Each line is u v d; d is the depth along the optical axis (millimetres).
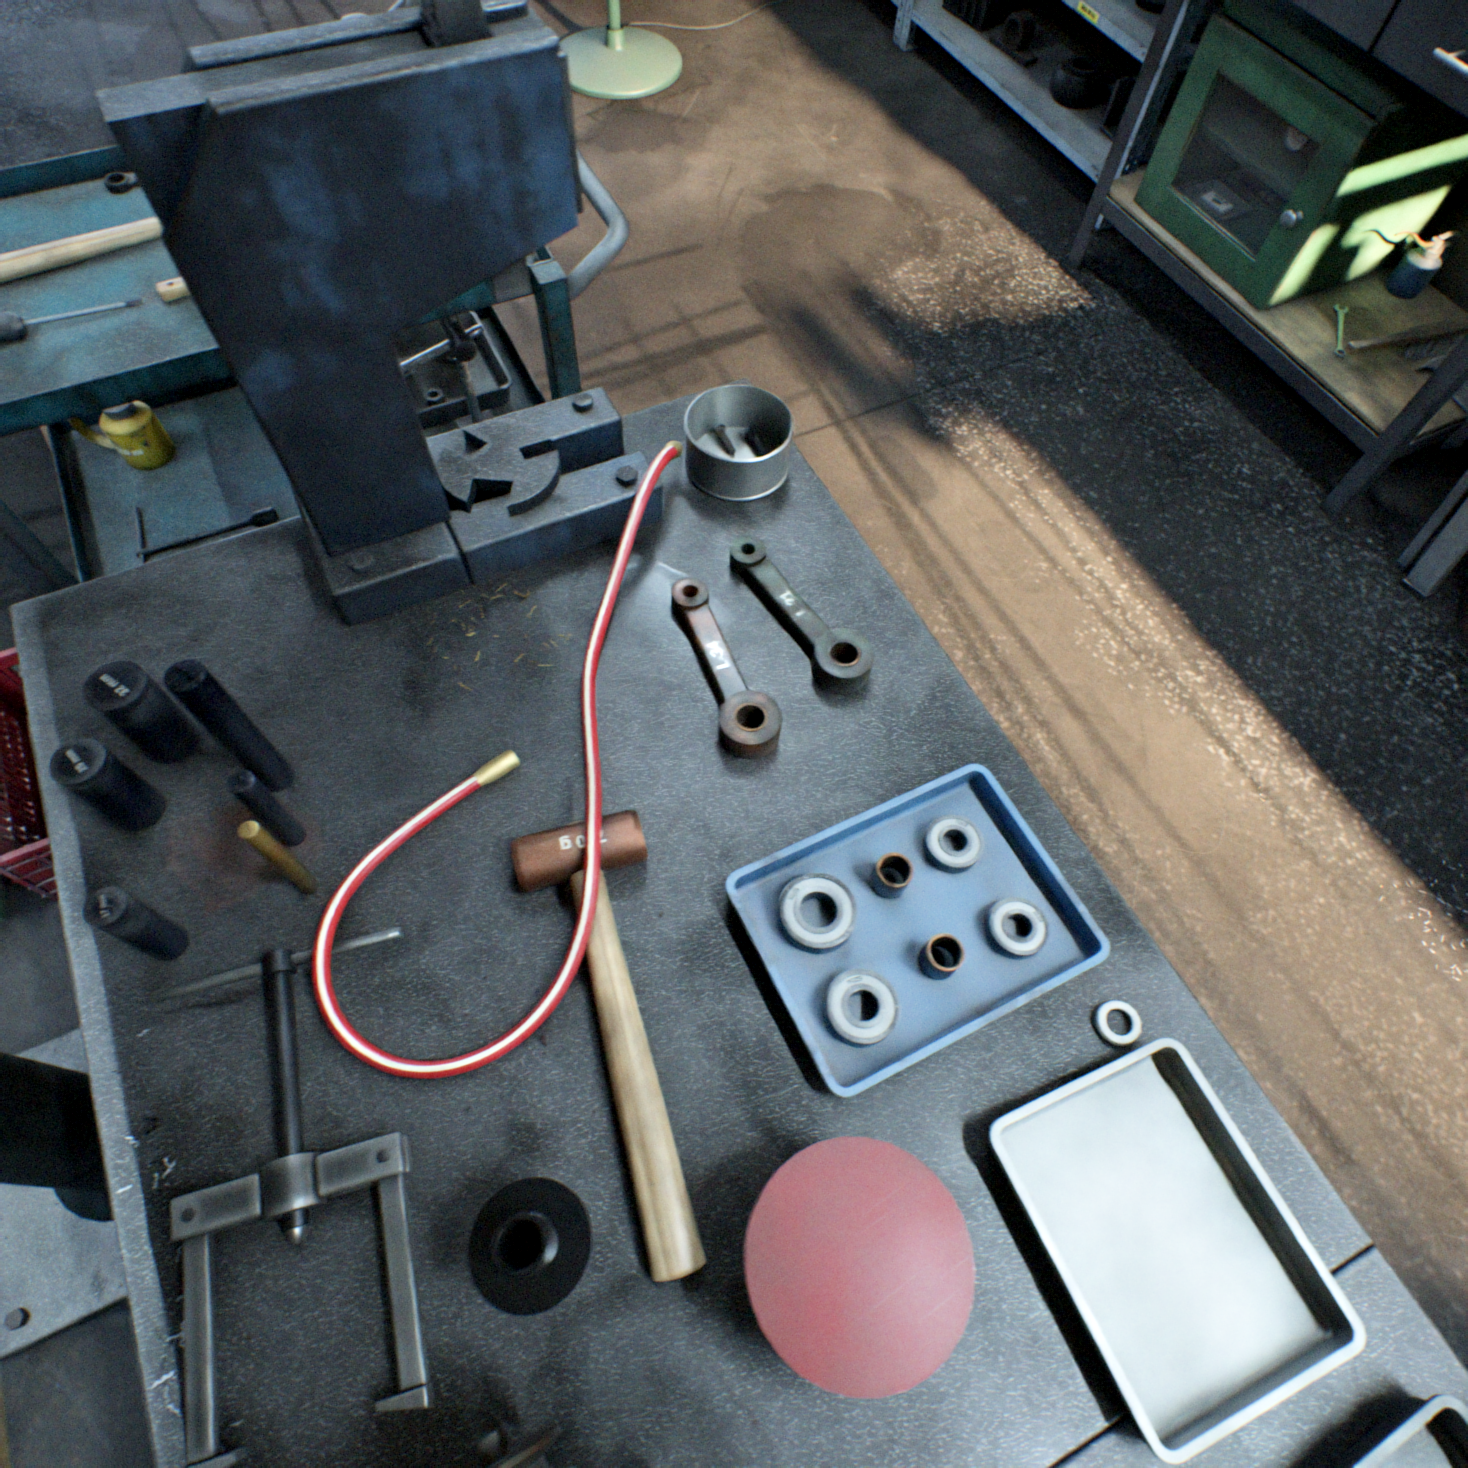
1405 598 1887
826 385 2119
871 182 2512
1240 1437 504
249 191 481
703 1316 520
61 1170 1085
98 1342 1194
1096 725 1710
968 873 653
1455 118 1735
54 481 1885
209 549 764
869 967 618
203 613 733
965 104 2723
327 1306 514
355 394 604
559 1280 468
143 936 563
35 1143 1020
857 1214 480
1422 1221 1331
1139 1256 542
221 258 501
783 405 806
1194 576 1891
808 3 2977
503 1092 572
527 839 617
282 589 748
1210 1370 517
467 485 732
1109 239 2433
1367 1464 476
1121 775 1661
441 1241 532
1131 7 2220
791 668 732
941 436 2055
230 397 1303
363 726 691
